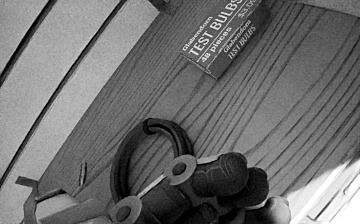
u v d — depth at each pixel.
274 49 0.195
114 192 0.220
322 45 0.169
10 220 0.385
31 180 0.372
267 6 0.207
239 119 0.188
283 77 0.179
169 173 0.084
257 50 0.206
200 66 0.217
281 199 0.089
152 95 0.273
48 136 0.357
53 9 0.280
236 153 0.080
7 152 0.329
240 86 0.201
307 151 0.145
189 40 0.238
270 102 0.177
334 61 0.158
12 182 0.355
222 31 0.212
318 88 0.157
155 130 0.227
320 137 0.143
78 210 0.059
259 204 0.091
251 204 0.083
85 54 0.339
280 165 0.152
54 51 0.305
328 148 0.137
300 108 0.160
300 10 0.195
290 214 0.085
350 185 0.146
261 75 0.193
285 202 0.088
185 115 0.227
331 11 0.175
